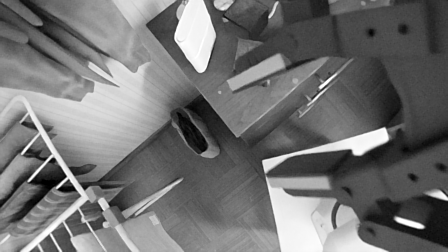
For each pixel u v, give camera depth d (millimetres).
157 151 1474
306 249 697
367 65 1387
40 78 420
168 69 1015
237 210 1350
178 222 1381
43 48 384
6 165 581
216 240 1334
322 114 1378
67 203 603
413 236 67
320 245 692
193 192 1402
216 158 1419
